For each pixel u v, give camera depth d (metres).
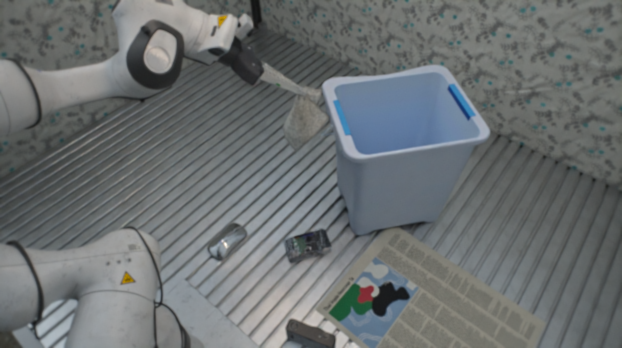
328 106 0.961
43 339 0.944
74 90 0.704
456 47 1.276
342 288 1.020
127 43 0.666
